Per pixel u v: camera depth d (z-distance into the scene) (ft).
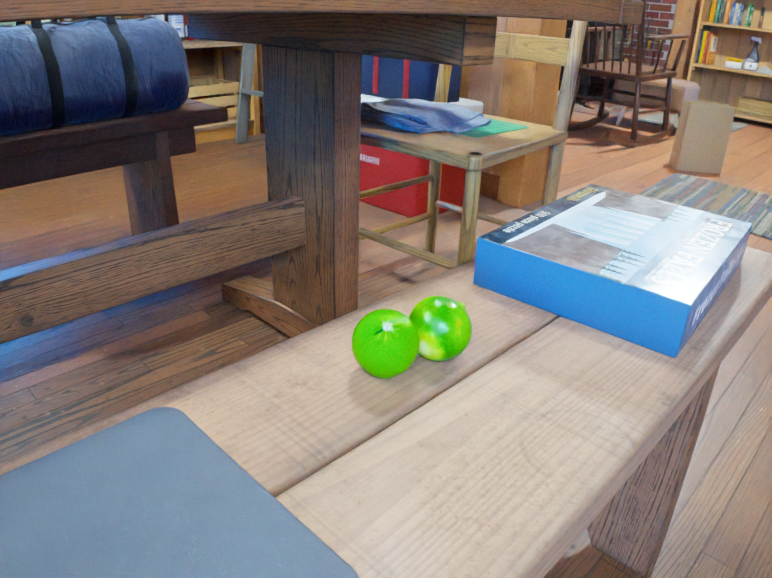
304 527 1.101
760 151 11.860
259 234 3.696
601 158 10.356
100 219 6.800
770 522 2.960
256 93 9.618
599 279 1.773
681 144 9.791
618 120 13.371
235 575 0.996
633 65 11.957
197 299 5.074
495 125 4.723
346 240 3.846
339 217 3.730
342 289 3.977
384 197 7.284
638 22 3.321
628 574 2.690
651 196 8.261
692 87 12.354
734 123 14.896
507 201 7.698
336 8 1.816
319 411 1.434
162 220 5.296
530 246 1.961
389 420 1.425
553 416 1.444
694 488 3.202
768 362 4.414
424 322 1.570
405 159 6.835
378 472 1.256
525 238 2.026
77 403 3.721
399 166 6.938
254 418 1.401
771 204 8.268
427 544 1.087
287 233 3.857
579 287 1.827
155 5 1.419
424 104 4.891
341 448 1.326
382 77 6.988
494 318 1.882
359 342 1.484
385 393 1.509
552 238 2.036
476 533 1.113
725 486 3.212
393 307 1.928
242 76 9.881
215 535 1.073
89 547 1.027
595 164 9.930
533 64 6.832
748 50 15.087
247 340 4.504
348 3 1.842
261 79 10.767
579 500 1.194
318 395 1.492
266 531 1.088
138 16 9.998
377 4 1.927
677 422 2.328
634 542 2.650
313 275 4.043
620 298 1.747
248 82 10.009
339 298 3.986
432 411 1.451
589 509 1.210
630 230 2.142
